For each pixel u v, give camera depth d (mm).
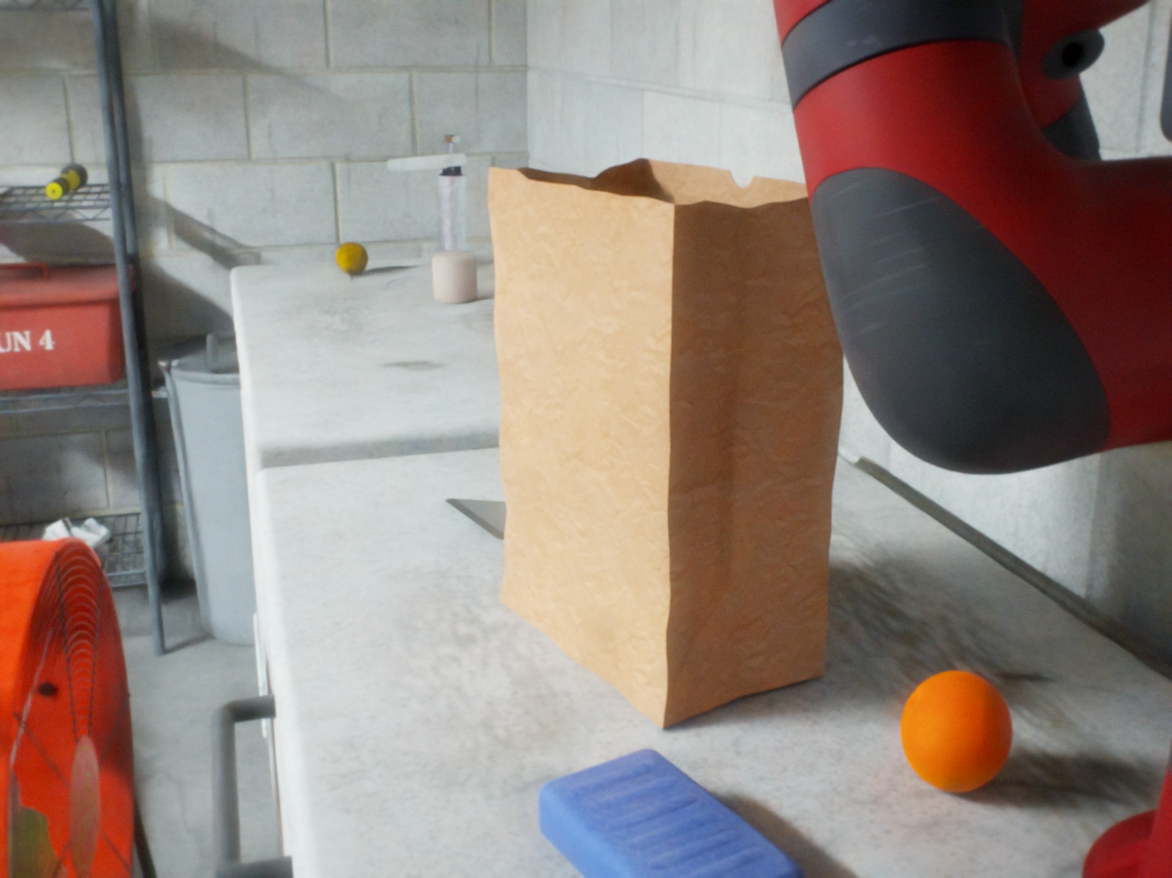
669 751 918
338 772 892
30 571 1539
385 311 2304
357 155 3282
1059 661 1048
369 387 1827
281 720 980
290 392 1802
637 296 884
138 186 3157
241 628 3068
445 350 2032
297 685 1009
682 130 2274
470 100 3323
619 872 736
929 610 1139
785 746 925
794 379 933
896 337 584
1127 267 578
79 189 2956
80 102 3072
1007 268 564
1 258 3116
